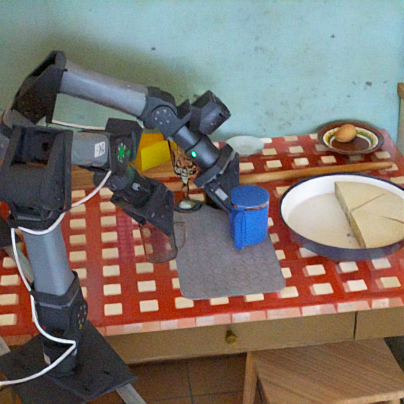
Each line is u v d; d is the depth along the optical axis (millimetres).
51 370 1471
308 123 2282
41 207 1267
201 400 2514
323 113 2272
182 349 1732
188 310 1848
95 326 1679
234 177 1844
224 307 1851
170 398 2523
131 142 1551
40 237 1317
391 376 1940
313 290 1756
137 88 1718
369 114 2291
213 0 2073
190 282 1737
